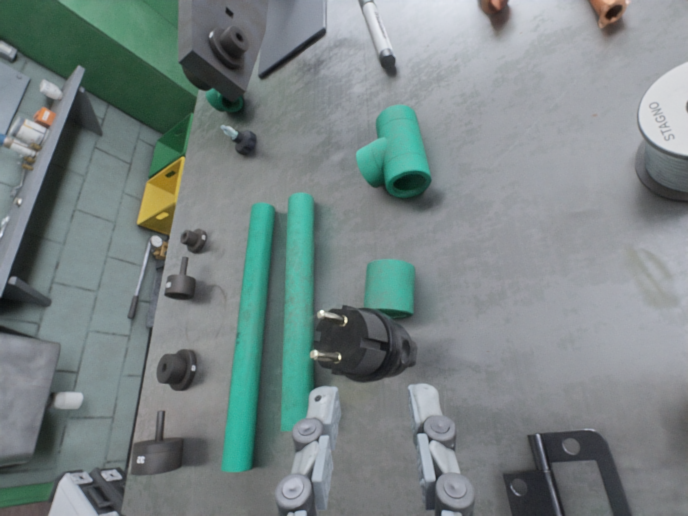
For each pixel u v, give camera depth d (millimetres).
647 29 219
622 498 161
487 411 207
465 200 257
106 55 1820
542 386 195
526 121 248
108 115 2100
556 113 237
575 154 222
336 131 366
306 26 458
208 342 382
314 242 334
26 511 2475
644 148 198
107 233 1940
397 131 271
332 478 251
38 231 1683
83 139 1952
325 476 130
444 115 292
